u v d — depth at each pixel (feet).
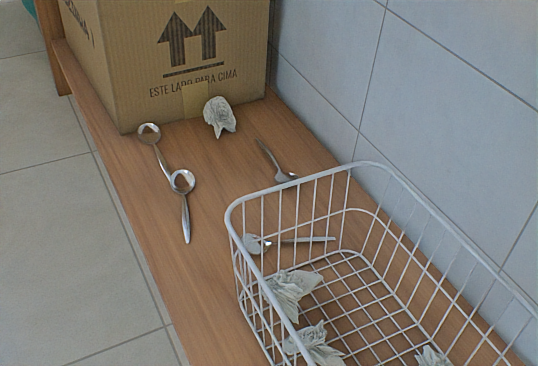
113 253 2.909
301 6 2.906
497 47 1.826
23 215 3.086
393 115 2.441
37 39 4.594
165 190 2.638
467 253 2.258
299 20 2.966
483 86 1.929
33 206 3.142
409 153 2.414
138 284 2.765
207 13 2.725
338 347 2.046
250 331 2.077
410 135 2.372
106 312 2.636
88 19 2.699
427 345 1.929
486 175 2.037
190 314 2.121
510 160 1.913
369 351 2.040
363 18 2.445
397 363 2.010
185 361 2.463
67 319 2.598
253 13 2.860
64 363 2.431
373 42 2.426
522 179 1.889
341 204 2.623
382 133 2.555
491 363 2.029
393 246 2.437
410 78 2.268
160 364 2.448
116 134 2.950
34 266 2.822
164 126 3.026
